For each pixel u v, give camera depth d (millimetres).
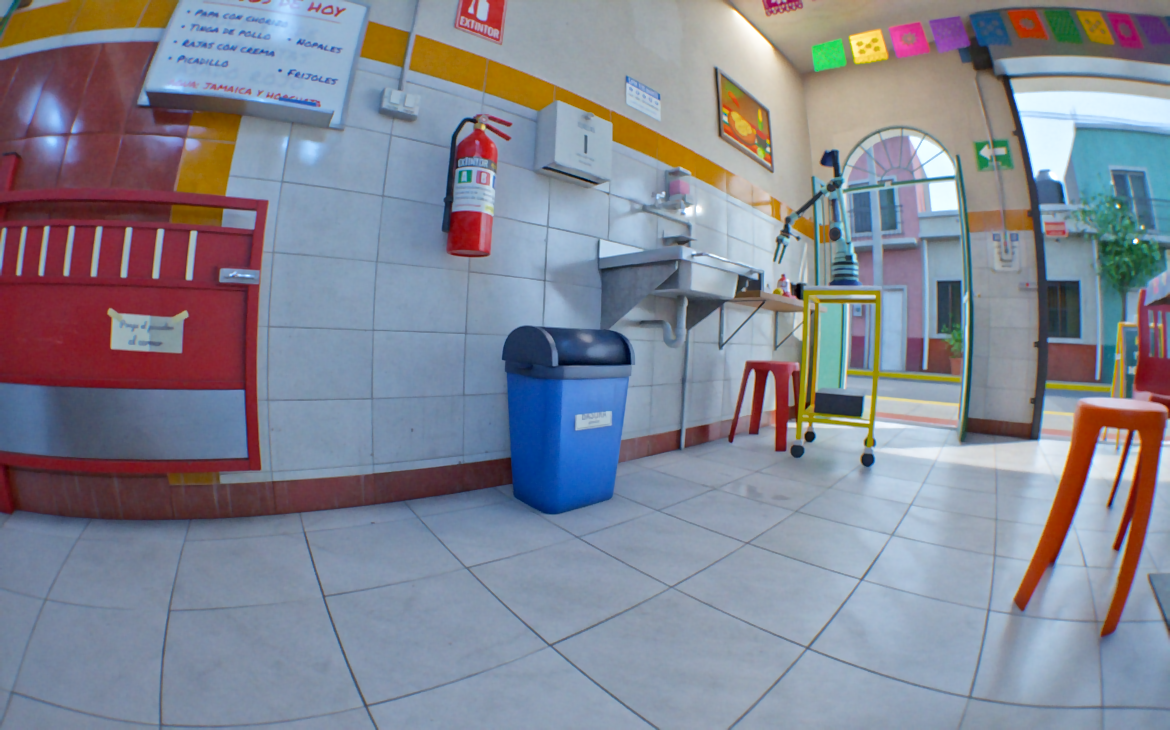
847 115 2938
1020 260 1968
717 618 736
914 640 551
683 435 2111
